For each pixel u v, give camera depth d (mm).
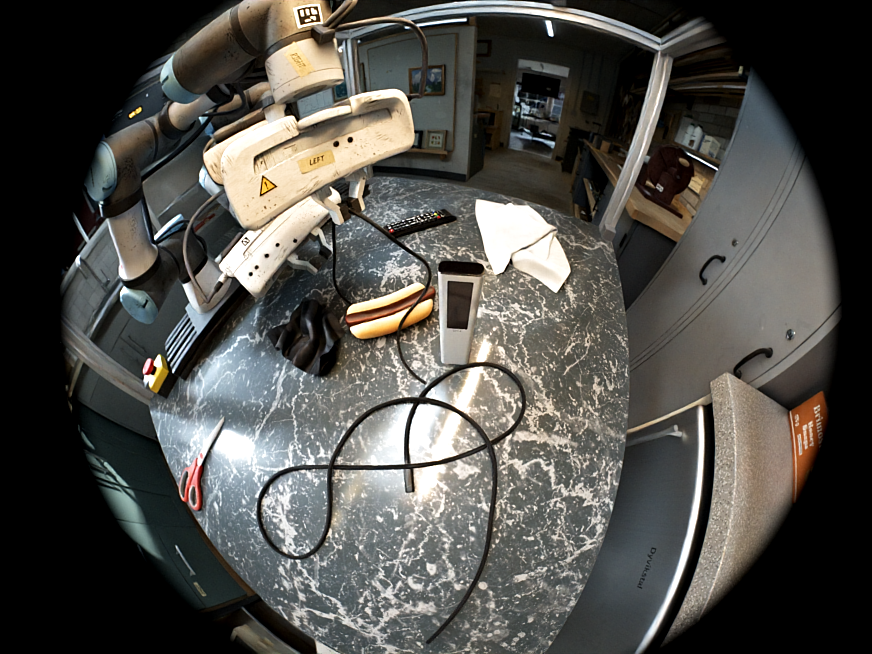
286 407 270
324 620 80
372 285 419
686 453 186
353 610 103
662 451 241
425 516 202
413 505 210
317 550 152
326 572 135
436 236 518
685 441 200
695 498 122
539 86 3013
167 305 633
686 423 216
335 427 262
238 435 228
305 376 303
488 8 203
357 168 175
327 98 2078
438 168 2631
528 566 155
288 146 115
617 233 781
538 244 488
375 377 311
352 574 141
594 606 118
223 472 184
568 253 501
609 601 106
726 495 76
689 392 343
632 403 582
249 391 275
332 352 308
